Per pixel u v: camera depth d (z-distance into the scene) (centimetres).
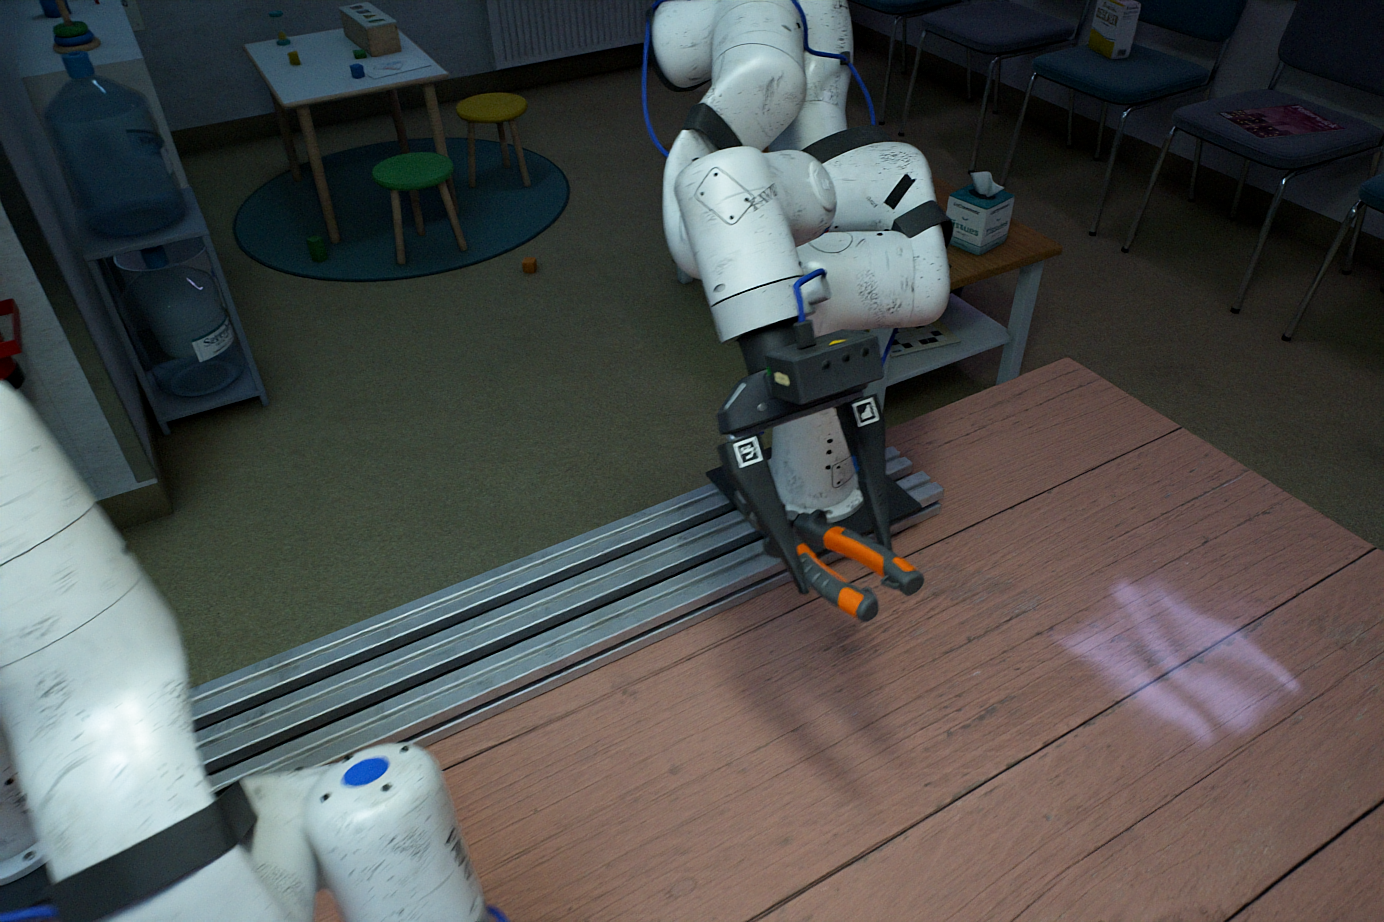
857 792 90.1
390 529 239.1
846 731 95.2
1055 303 313.8
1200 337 297.0
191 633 214.9
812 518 79.9
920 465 125.6
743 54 86.1
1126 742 93.6
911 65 488.2
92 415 222.5
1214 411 268.7
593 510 242.9
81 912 44.2
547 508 243.8
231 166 411.1
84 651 45.6
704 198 72.0
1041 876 83.7
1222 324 302.3
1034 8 412.7
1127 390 277.0
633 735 95.3
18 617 44.1
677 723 96.3
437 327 310.0
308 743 90.5
